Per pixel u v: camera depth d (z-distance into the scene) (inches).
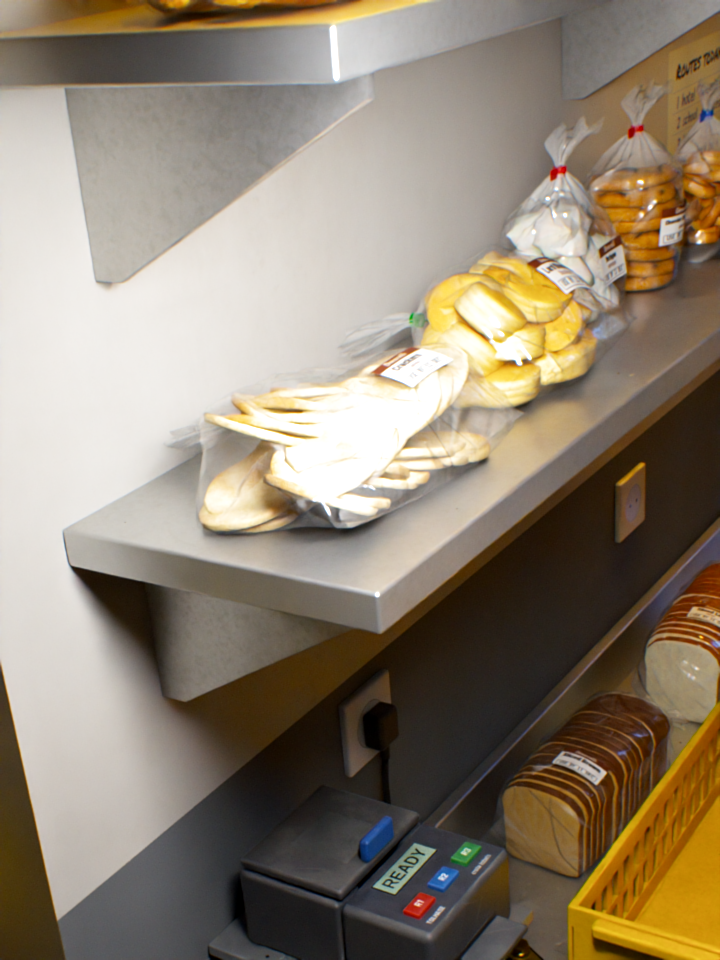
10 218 37.63
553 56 60.32
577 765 63.82
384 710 56.99
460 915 47.43
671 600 82.75
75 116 38.46
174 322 43.78
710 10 56.74
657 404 48.54
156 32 32.28
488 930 49.24
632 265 56.95
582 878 64.15
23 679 41.37
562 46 60.67
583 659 75.02
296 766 54.44
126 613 44.56
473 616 64.26
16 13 36.49
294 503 39.97
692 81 72.82
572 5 38.10
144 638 45.52
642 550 79.85
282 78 30.93
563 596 72.08
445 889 47.96
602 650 75.69
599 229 52.68
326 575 36.93
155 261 42.55
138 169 38.02
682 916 60.39
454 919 47.12
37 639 41.52
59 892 44.50
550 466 42.51
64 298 39.79
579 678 73.59
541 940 60.76
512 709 69.65
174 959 50.28
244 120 35.50
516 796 64.12
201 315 44.76
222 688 49.52
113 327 41.62
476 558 63.41
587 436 44.29
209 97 35.79
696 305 54.87
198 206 37.43
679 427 80.90
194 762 49.01
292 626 42.08
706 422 84.39
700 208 60.54
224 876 51.86
